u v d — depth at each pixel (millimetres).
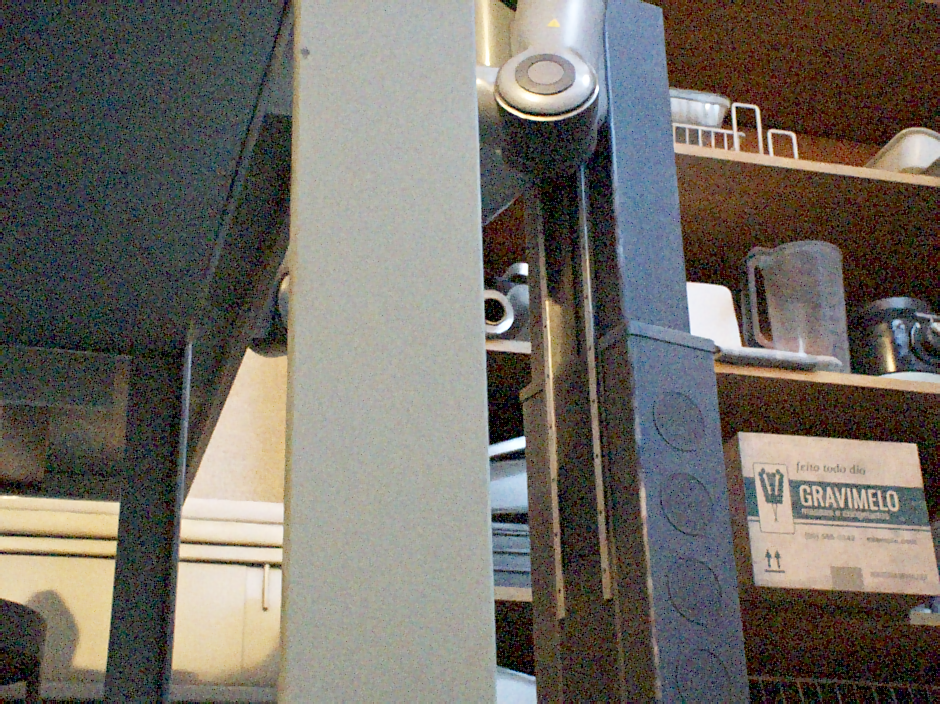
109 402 783
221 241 684
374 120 283
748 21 2849
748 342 2502
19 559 2065
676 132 2725
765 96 3078
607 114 1674
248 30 542
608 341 1574
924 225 2773
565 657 1540
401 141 283
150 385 793
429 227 277
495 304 2292
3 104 582
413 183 280
